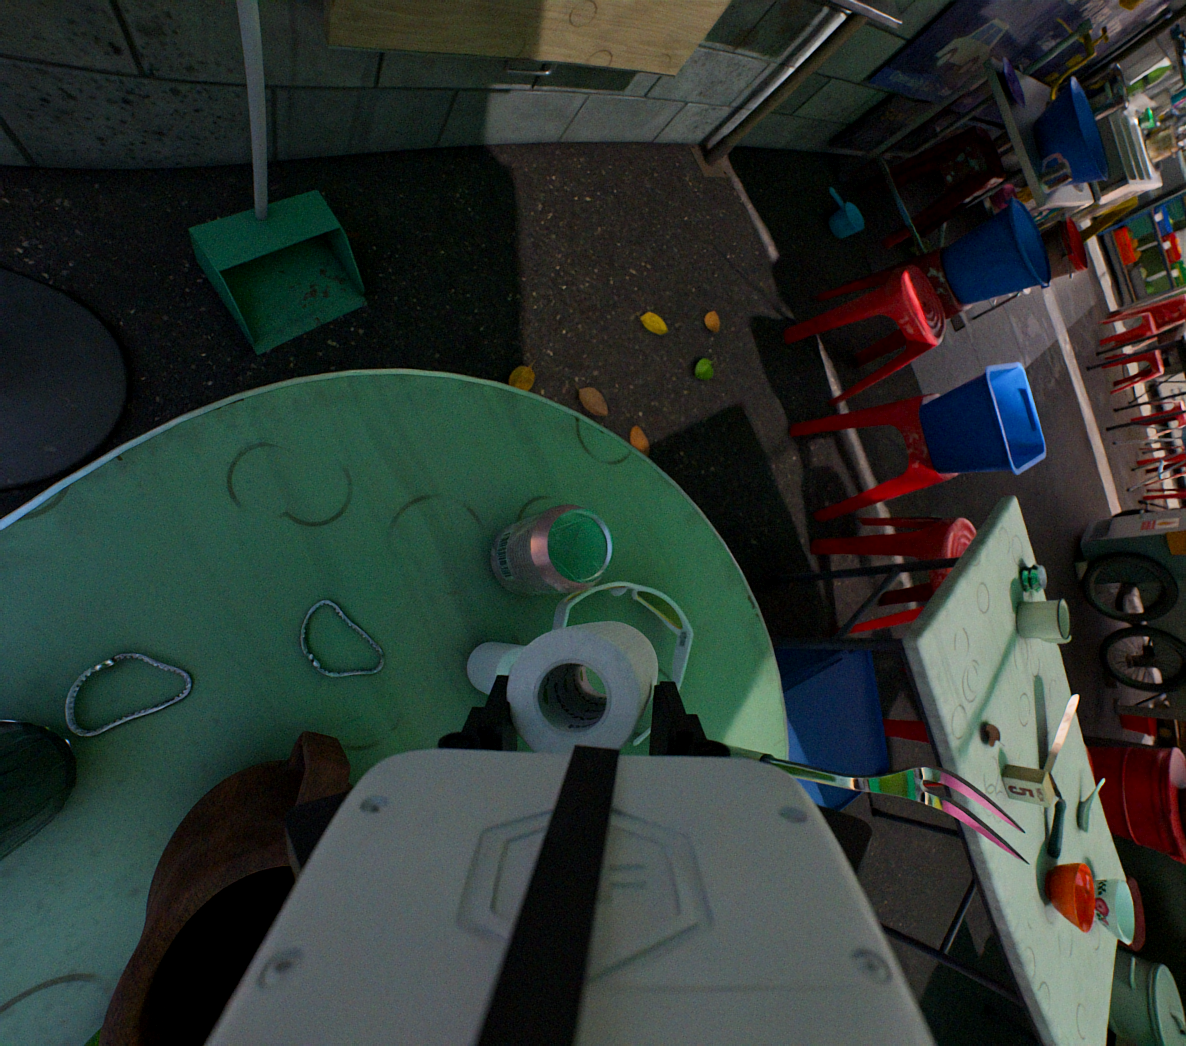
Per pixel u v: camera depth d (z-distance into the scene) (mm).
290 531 393
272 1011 57
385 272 1194
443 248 1281
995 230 1717
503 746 158
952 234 3148
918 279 1700
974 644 942
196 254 946
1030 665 1090
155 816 317
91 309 872
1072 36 2027
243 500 377
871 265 2424
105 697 313
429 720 428
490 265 1345
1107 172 2000
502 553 444
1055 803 1040
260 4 771
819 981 64
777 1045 56
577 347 1451
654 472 589
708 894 79
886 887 1850
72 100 787
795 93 1746
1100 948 1132
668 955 67
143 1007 189
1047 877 1020
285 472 397
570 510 398
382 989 59
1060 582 3291
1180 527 3062
